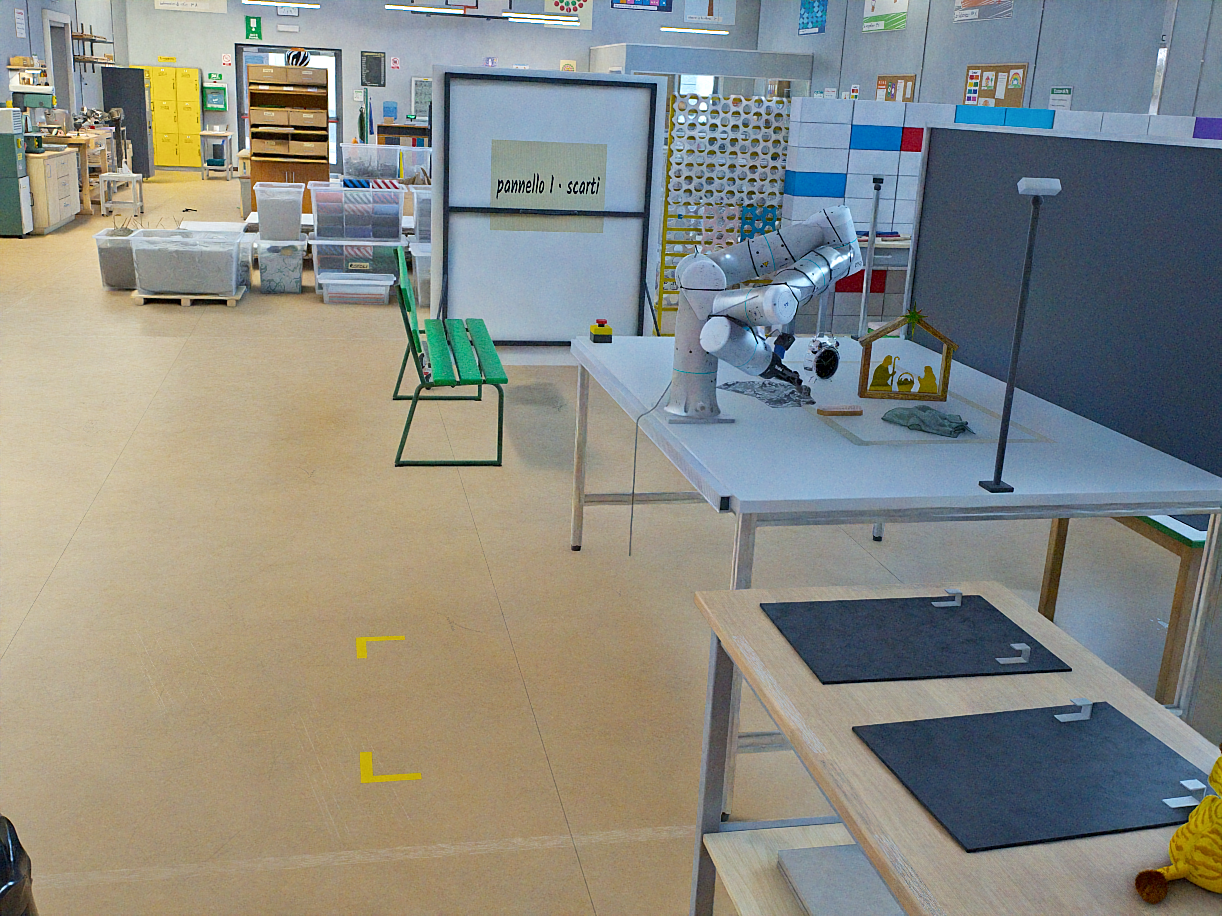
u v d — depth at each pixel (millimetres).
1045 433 3465
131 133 19324
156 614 3981
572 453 5995
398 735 3314
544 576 4453
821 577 4576
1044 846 1632
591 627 4046
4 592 4091
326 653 3769
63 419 6137
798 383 3405
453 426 6367
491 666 3737
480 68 6982
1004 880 1555
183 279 9290
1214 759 1878
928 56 17111
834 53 20340
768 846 2469
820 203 8171
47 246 12026
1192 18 11837
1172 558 4964
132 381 6959
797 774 3221
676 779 3168
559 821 2960
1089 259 3637
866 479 2951
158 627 3889
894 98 18141
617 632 4019
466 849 2833
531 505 5211
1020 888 1541
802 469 3005
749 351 3214
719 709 2429
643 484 5570
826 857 2375
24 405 6355
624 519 5096
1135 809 1719
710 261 3317
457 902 2648
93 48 18616
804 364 3933
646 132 7273
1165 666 3617
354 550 4610
